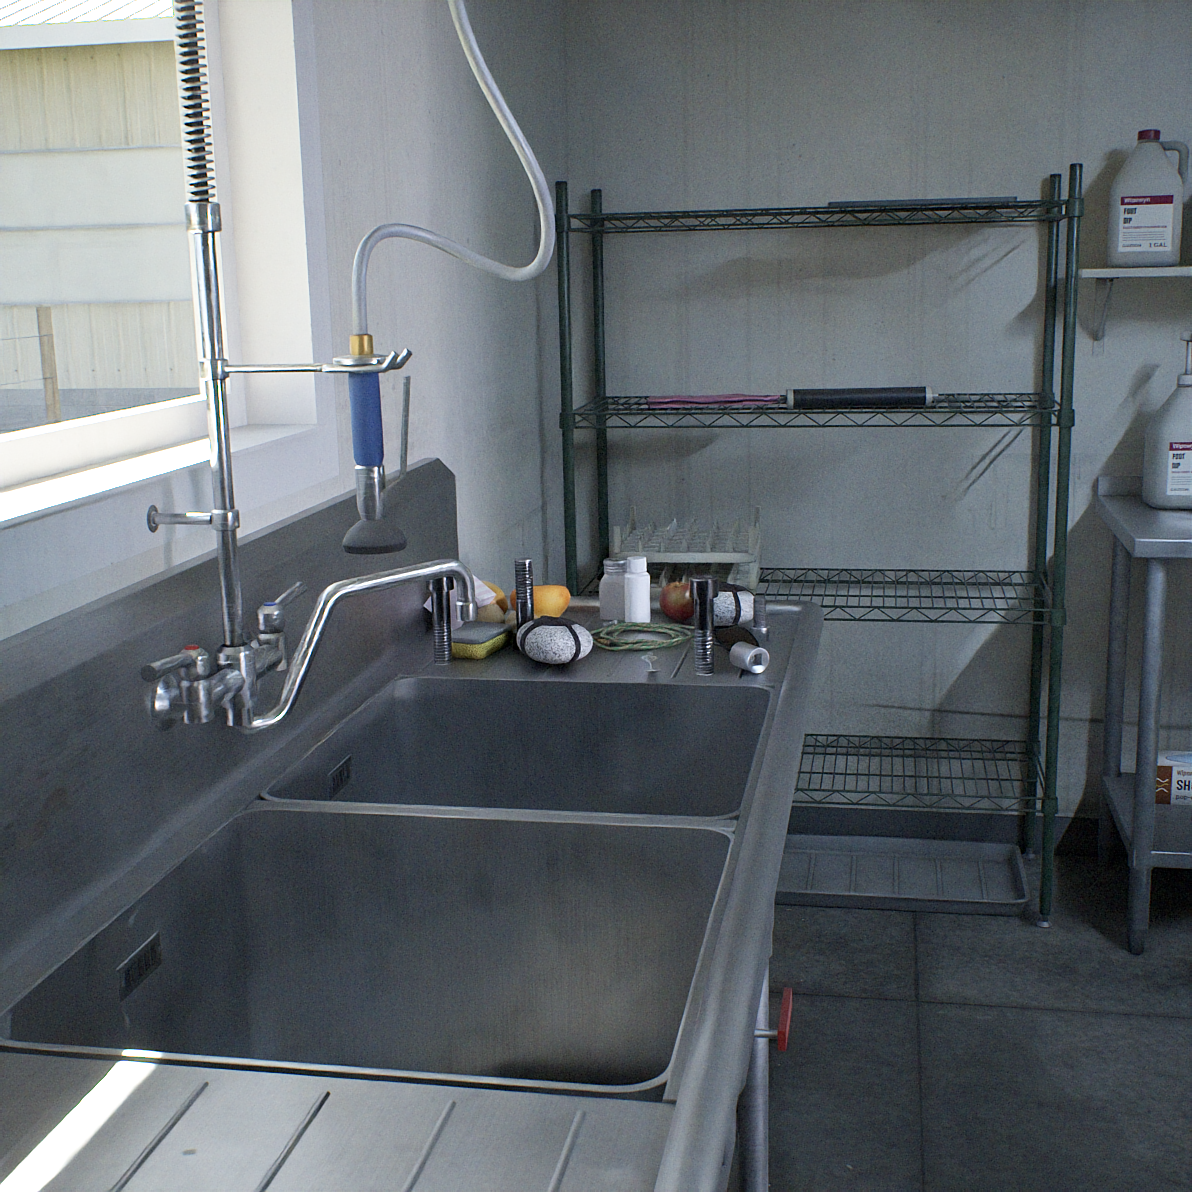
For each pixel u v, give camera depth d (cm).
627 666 224.4
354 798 203.1
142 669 147.2
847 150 362.8
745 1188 223.1
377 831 166.2
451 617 245.1
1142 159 336.6
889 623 384.5
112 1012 140.0
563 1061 167.6
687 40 364.1
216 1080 112.1
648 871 161.4
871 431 375.4
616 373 383.9
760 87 363.4
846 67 358.9
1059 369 364.4
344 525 211.3
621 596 252.2
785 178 366.7
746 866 143.9
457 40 278.3
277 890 169.7
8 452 155.7
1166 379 360.5
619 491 390.0
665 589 251.6
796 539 384.4
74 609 150.1
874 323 369.9
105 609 151.2
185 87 153.4
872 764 393.0
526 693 218.2
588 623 251.6
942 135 358.2
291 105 202.9
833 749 394.0
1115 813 353.1
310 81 207.3
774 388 377.5
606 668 223.6
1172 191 333.6
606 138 372.3
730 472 383.9
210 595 169.1
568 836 162.3
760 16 360.0
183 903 154.0
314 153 209.2
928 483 375.6
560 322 338.3
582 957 164.7
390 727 217.6
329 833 167.3
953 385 369.6
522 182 329.0
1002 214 359.5
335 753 196.1
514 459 326.3
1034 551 374.4
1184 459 340.1
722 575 365.3
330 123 216.4
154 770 156.4
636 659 228.2
